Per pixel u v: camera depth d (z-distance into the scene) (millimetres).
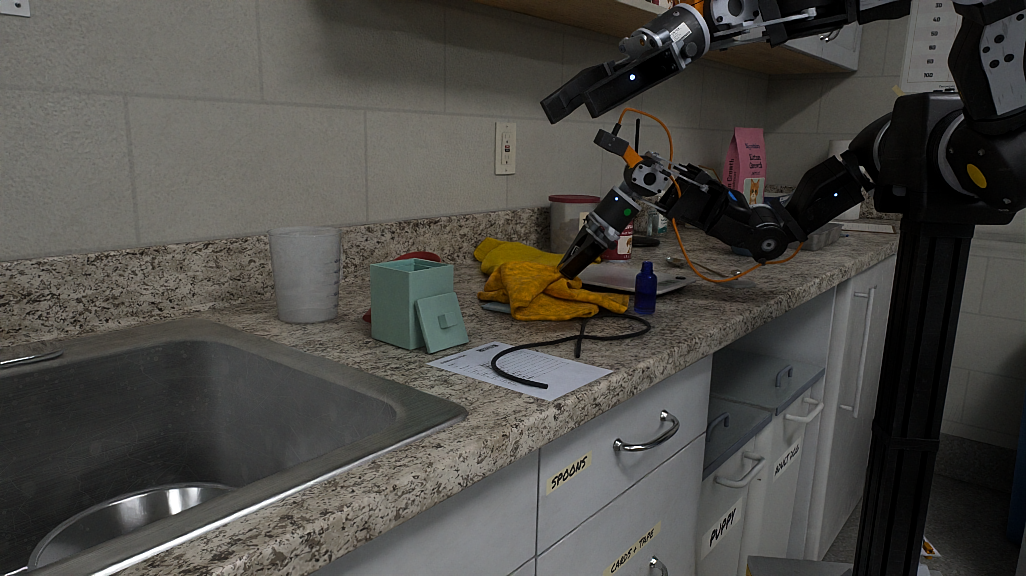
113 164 931
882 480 957
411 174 1353
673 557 1095
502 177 1569
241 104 1060
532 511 752
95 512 767
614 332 966
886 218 2552
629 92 628
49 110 865
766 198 2514
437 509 627
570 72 1713
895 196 969
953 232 871
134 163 952
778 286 1305
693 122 2294
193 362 890
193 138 1010
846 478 2048
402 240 1331
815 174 1064
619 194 1061
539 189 1685
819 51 2173
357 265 1255
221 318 991
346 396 738
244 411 868
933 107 829
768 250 1091
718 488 1314
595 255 1079
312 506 496
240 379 866
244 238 1076
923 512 952
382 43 1251
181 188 1007
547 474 765
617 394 791
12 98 833
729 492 1371
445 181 1429
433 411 666
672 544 1084
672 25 667
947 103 827
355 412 731
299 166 1155
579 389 742
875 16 649
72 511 807
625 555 953
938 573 1180
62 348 809
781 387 1609
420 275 856
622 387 798
